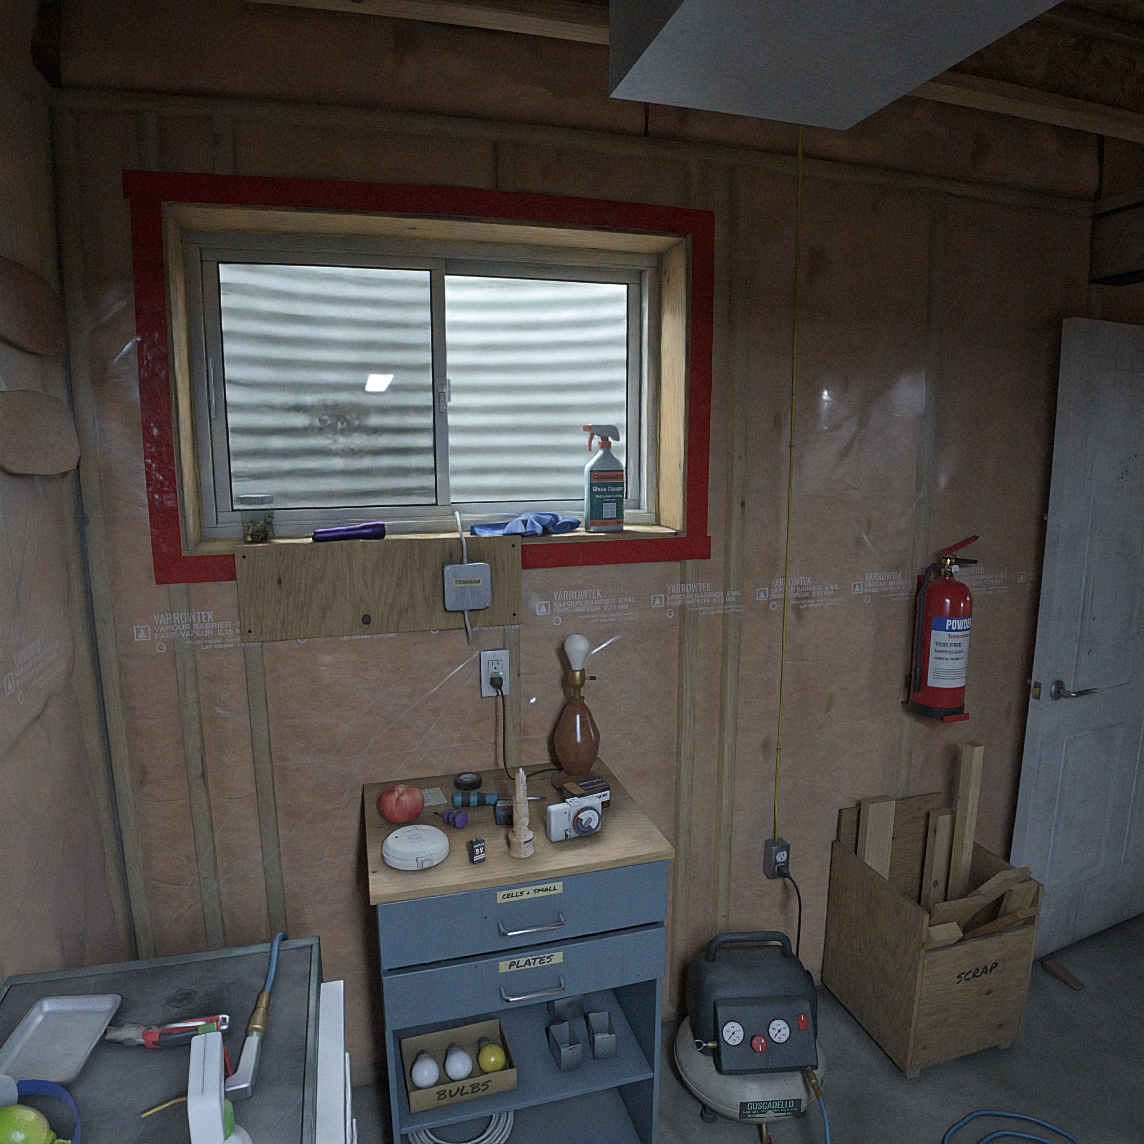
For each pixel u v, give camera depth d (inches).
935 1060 78.41
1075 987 90.72
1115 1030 83.55
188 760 68.50
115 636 65.51
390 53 64.34
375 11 49.07
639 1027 68.06
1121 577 90.18
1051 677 87.97
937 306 82.76
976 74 61.18
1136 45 64.90
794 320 78.03
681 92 42.21
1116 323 83.44
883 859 87.05
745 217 75.04
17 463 48.30
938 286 82.41
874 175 78.21
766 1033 70.47
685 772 83.07
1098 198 89.30
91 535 63.48
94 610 64.44
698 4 33.22
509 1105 61.55
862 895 84.07
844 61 38.13
